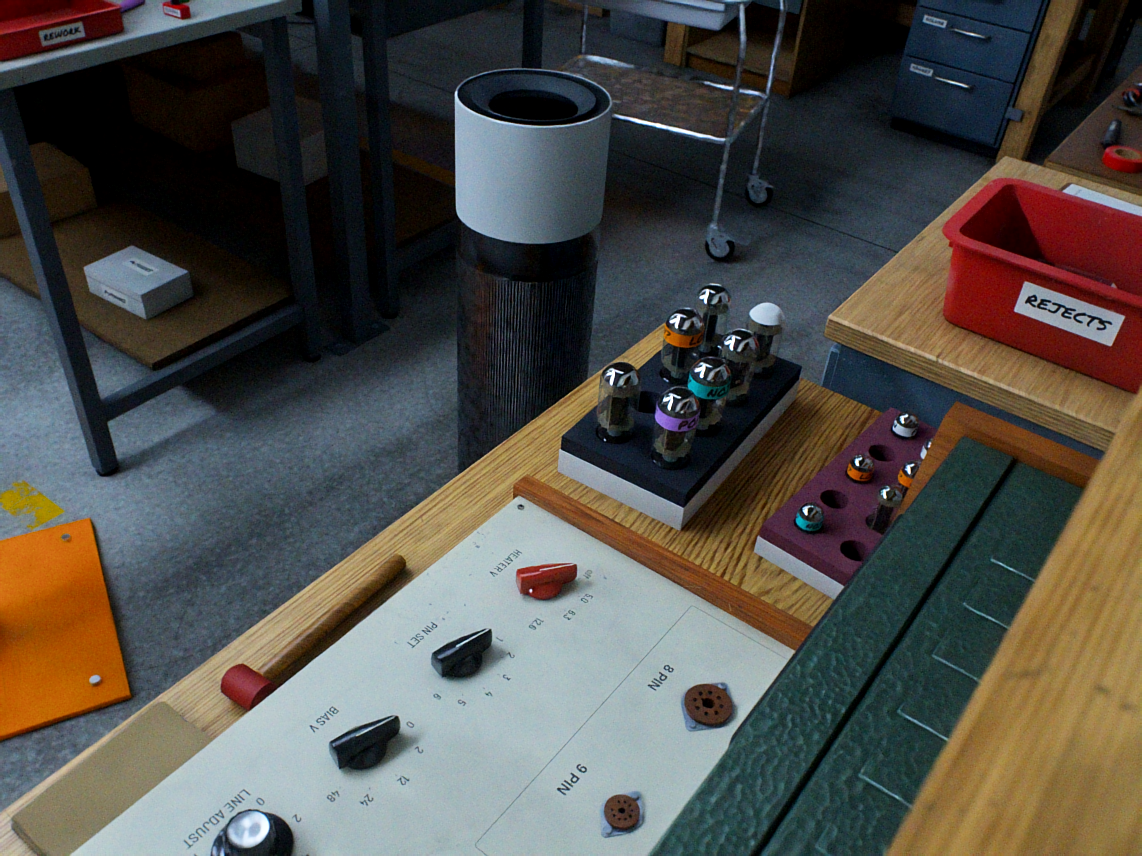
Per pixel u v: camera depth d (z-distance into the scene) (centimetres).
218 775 61.7
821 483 94.2
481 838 59.6
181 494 222.0
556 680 68.7
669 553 77.3
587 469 95.9
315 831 59.3
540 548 78.3
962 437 55.5
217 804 60.2
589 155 154.6
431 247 282.7
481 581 75.3
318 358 263.6
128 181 335.1
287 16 464.8
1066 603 20.0
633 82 328.5
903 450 98.8
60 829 66.4
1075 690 18.4
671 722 66.7
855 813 37.2
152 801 60.1
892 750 39.4
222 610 197.6
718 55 442.8
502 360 174.1
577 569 76.8
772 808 37.3
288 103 221.5
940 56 382.8
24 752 171.3
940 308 117.1
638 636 72.1
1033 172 149.2
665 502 92.2
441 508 93.4
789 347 282.3
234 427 240.7
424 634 71.1
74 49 177.3
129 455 230.8
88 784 68.8
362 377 259.2
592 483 96.5
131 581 201.9
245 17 200.5
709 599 74.8
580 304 171.8
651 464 93.3
